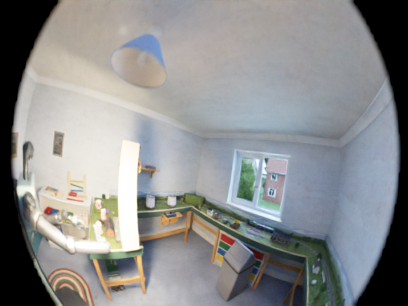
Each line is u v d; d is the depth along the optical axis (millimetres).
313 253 817
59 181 721
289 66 525
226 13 356
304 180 1432
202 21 424
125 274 1003
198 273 1551
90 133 1211
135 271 1160
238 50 576
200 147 3156
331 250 591
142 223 2014
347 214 512
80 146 1078
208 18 402
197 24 446
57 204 621
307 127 1161
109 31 363
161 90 1240
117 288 684
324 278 339
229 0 284
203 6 335
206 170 2962
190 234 2750
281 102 944
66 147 853
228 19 388
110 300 457
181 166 2728
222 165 2650
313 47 295
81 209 1040
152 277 1200
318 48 275
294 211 1467
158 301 834
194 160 3028
